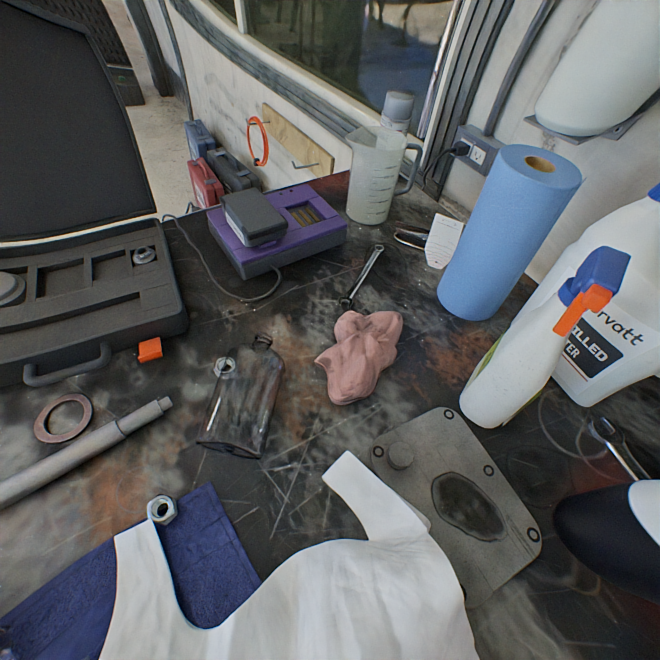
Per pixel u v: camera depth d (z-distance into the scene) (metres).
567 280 0.347
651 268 0.398
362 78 3.884
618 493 0.342
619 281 0.282
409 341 0.576
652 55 0.454
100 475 0.414
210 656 0.320
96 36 3.020
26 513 0.390
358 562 0.327
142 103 3.042
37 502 0.395
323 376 0.524
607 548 0.353
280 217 0.590
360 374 0.475
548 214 0.435
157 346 0.502
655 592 0.345
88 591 0.351
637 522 0.323
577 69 0.476
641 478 0.459
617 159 0.582
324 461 0.449
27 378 0.444
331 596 0.305
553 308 0.361
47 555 0.370
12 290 0.529
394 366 0.544
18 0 0.469
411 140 0.980
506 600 0.372
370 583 0.299
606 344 0.446
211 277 0.621
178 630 0.327
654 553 0.320
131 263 0.591
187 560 0.366
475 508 0.417
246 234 0.562
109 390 0.483
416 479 0.436
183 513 0.395
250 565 0.369
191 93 2.428
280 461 0.445
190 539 0.379
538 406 0.520
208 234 0.697
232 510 0.406
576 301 0.314
